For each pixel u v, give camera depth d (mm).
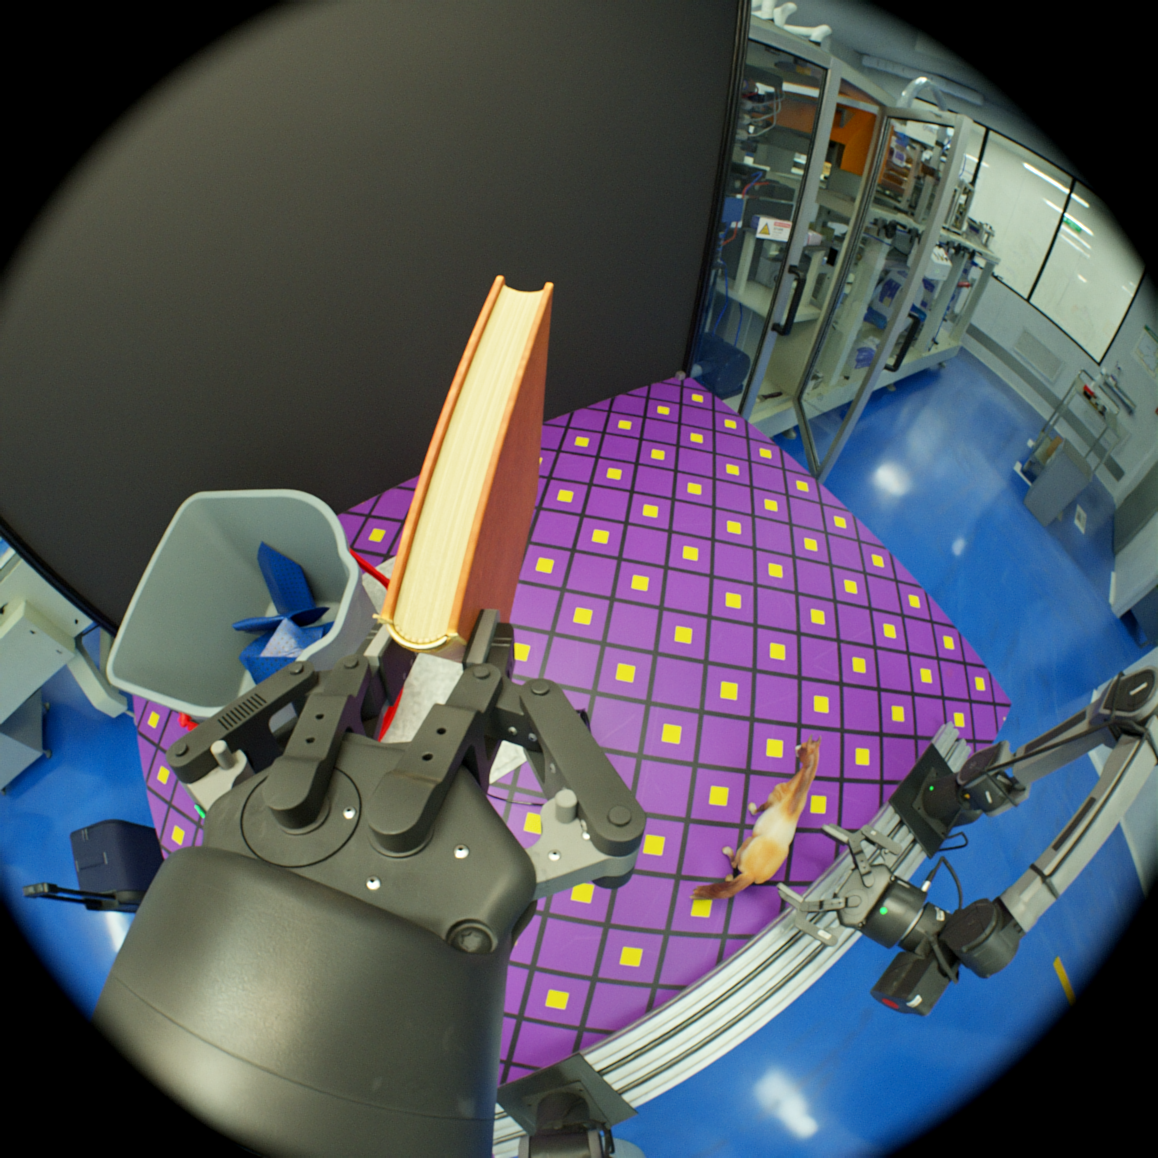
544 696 128
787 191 1161
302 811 79
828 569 784
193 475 563
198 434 525
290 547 592
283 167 324
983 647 1491
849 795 566
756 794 576
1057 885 175
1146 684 172
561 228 623
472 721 111
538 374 190
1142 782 145
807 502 873
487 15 254
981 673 664
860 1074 649
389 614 128
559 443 937
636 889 510
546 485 871
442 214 508
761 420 1745
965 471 2122
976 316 3035
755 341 1855
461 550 137
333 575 642
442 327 666
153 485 518
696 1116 654
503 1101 308
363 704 136
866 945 935
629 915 491
